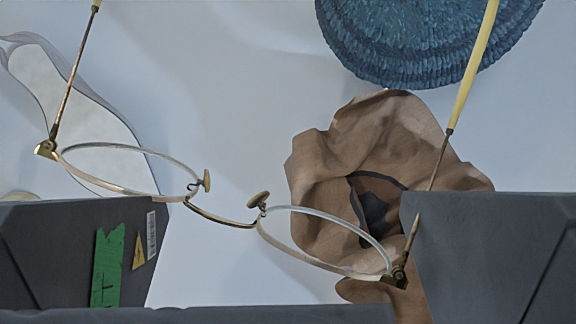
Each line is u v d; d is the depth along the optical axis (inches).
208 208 18.82
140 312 2.08
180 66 20.69
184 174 19.34
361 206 16.49
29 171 20.44
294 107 19.40
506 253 3.37
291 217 17.23
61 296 3.33
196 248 18.47
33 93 18.53
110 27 21.76
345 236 15.53
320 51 19.88
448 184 15.44
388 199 17.77
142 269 5.23
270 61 20.10
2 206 2.76
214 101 20.00
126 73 21.00
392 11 14.95
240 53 20.42
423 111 17.36
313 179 16.19
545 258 2.87
